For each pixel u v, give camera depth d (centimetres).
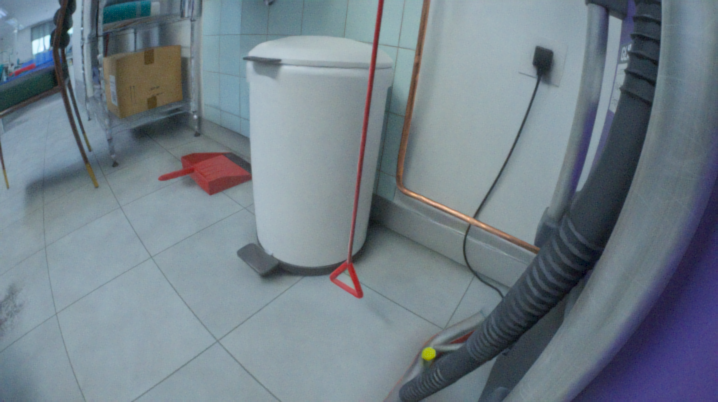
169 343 42.6
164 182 86.6
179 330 45.5
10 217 52.7
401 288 63.2
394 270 67.7
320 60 40.7
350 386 43.0
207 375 39.7
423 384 33.2
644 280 5.1
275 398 39.2
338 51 41.9
